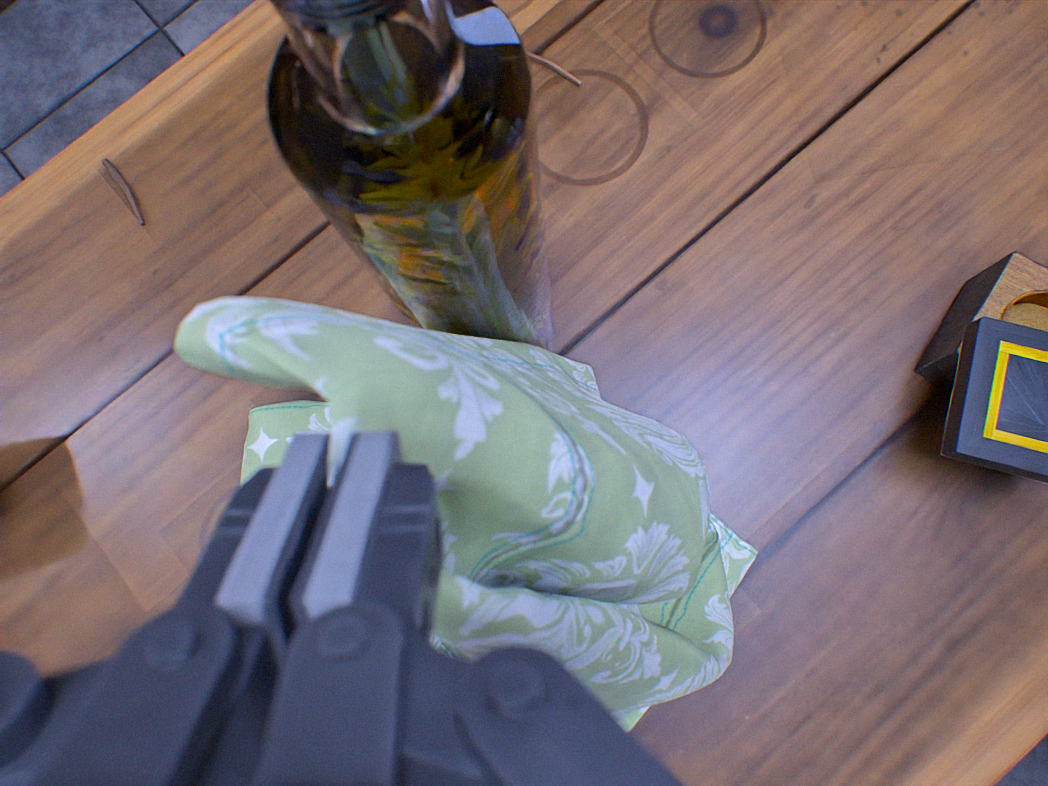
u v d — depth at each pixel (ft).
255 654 0.278
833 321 1.242
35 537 1.254
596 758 0.222
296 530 0.315
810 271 1.261
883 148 1.294
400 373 0.419
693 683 0.907
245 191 1.351
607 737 0.228
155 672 0.252
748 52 1.345
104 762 0.224
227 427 1.270
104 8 4.306
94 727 0.234
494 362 0.719
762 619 1.158
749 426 1.216
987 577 1.150
